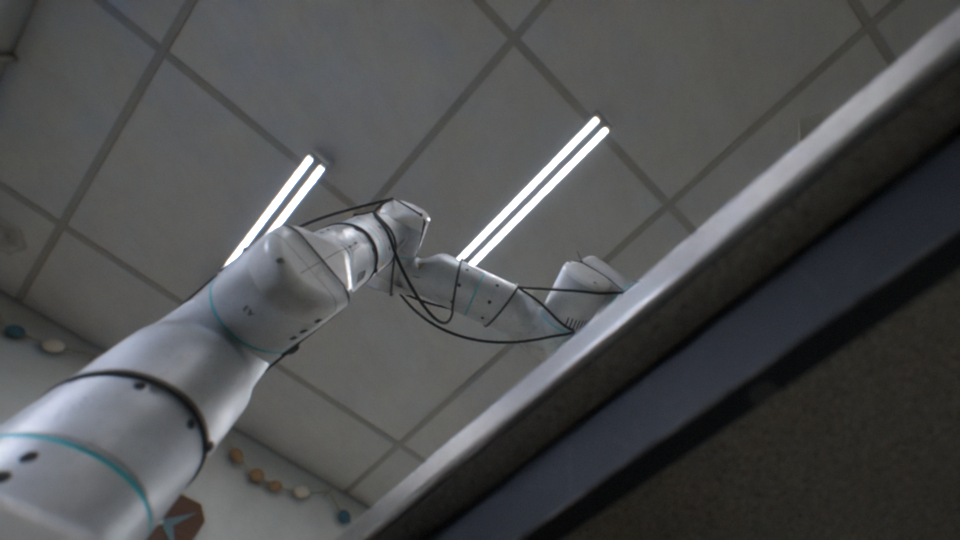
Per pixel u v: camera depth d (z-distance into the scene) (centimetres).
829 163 21.6
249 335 45.7
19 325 251.9
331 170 232.0
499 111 220.8
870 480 30.2
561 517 24.2
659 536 32.3
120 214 240.6
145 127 222.7
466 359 280.1
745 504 31.1
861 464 29.6
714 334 23.9
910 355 26.1
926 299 24.6
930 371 26.6
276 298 43.9
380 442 307.2
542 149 228.4
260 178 233.4
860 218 21.6
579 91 217.4
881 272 19.0
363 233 65.6
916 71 20.4
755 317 22.5
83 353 261.2
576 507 23.9
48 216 240.4
